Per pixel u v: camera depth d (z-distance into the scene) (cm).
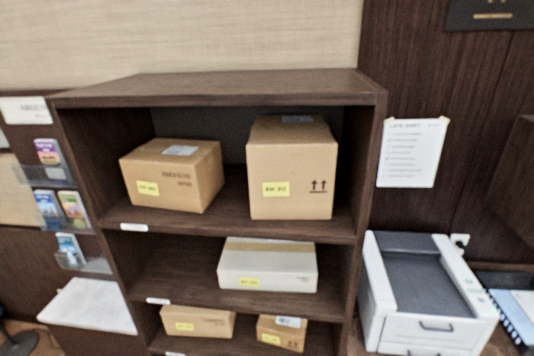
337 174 105.7
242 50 98.5
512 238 114.6
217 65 102.1
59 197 138.8
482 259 121.5
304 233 75.6
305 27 92.2
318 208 79.0
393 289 94.5
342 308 91.5
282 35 94.4
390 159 106.7
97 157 84.1
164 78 89.0
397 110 98.1
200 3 93.5
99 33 102.9
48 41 107.1
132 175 86.1
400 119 99.4
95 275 163.7
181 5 94.6
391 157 106.3
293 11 90.6
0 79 117.8
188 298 97.7
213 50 99.9
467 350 88.9
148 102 64.4
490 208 109.9
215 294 98.8
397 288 94.8
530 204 86.1
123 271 97.9
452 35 85.4
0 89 118.0
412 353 93.1
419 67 90.8
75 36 104.7
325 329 119.7
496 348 95.5
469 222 114.1
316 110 103.0
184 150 88.9
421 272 101.4
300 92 58.5
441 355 91.5
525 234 87.7
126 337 141.7
